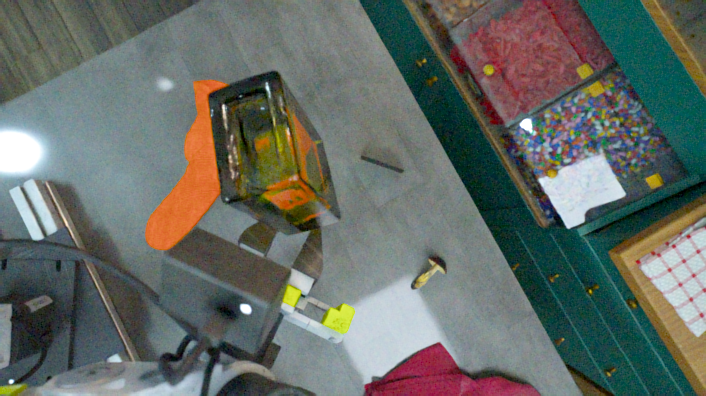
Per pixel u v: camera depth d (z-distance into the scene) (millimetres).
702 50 613
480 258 612
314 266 346
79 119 635
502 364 601
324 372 603
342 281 612
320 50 638
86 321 567
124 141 631
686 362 616
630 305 709
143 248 619
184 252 212
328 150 627
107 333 565
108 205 624
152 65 639
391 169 619
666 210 703
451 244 614
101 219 623
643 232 647
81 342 565
